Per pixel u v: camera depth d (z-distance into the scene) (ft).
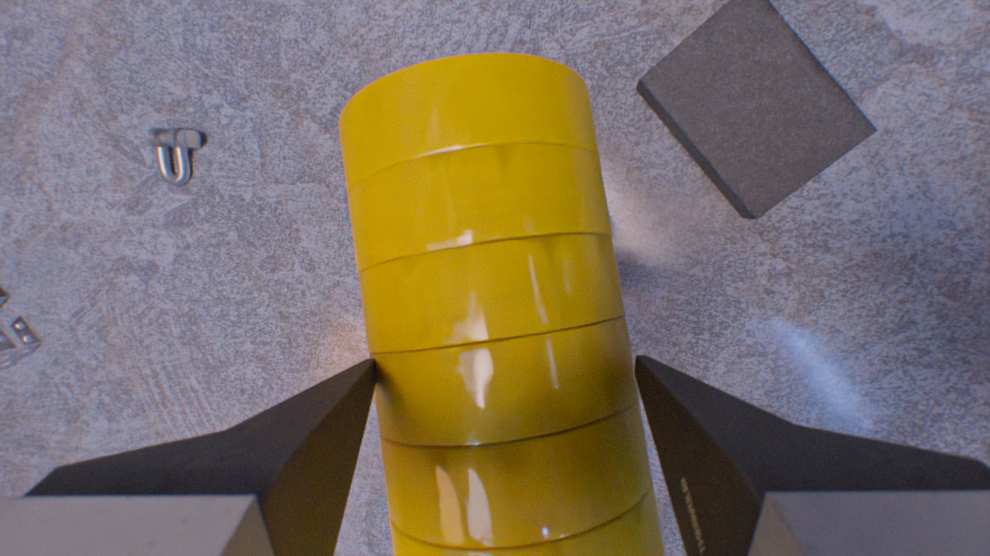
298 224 1.089
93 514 0.208
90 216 1.199
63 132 1.179
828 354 0.910
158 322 1.204
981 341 0.857
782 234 0.896
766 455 0.242
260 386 1.171
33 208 1.230
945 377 0.876
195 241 1.149
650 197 0.932
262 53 1.048
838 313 0.896
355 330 1.099
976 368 0.865
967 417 0.879
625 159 0.932
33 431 1.341
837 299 0.893
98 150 1.167
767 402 0.944
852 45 0.832
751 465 0.234
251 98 1.068
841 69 0.840
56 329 1.272
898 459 0.236
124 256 1.196
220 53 1.067
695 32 0.806
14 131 1.208
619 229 0.952
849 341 0.899
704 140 0.827
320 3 1.006
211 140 1.102
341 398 0.329
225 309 1.160
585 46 0.917
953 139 0.823
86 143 1.171
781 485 0.223
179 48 1.085
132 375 1.244
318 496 0.286
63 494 0.229
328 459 0.303
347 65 1.014
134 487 0.232
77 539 0.197
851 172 0.859
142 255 1.185
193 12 1.066
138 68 1.113
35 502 0.215
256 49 1.049
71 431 1.313
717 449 0.256
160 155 1.098
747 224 0.905
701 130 0.826
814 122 0.791
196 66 1.083
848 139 0.785
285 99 1.052
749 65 0.798
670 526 1.018
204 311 1.172
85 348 1.262
